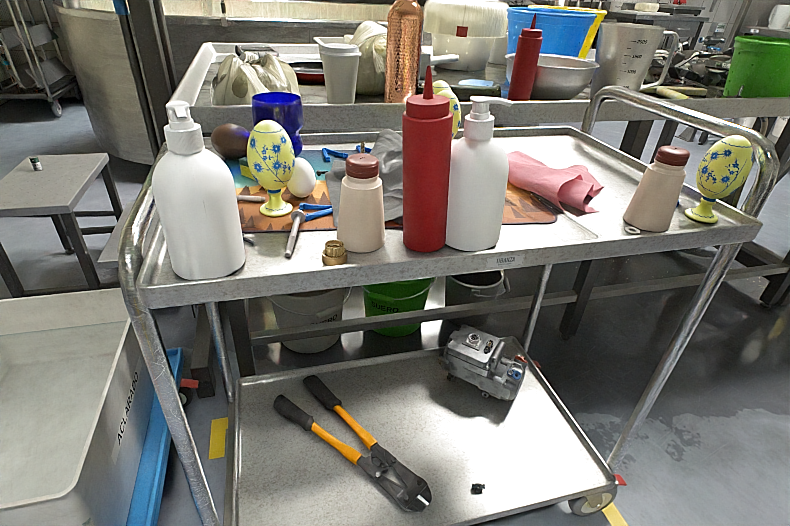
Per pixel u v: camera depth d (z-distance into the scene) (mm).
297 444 1032
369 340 1609
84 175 1630
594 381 1493
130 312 482
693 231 596
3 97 3385
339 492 942
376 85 1145
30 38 3241
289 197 663
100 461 794
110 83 2351
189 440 614
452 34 1462
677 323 1774
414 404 1144
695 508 1143
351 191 507
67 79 3977
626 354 1610
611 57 1172
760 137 632
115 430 876
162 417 1112
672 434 1330
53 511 692
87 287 1609
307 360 1513
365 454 1019
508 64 1182
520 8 1465
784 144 1828
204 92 1112
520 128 976
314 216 606
